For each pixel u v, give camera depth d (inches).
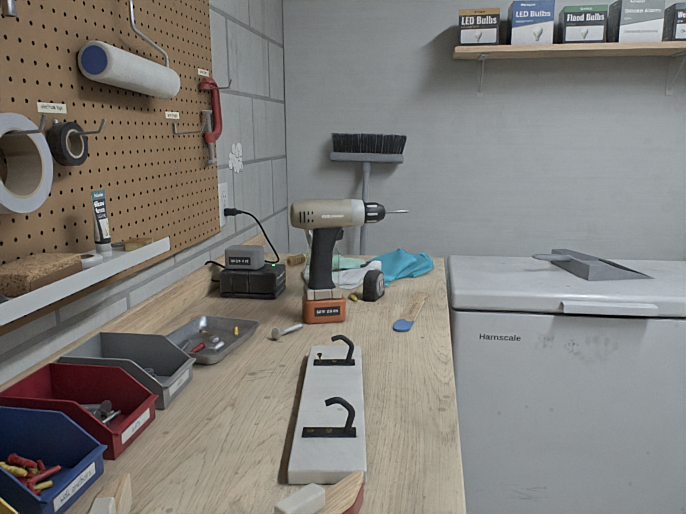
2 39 27.53
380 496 24.28
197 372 36.92
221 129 53.80
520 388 64.19
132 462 26.85
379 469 26.23
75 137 32.07
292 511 20.10
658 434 62.98
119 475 25.83
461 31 72.69
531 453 65.59
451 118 81.14
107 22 36.37
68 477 23.22
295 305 51.09
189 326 43.48
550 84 78.33
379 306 50.69
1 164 27.69
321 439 27.41
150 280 44.91
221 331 44.05
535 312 63.15
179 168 47.40
